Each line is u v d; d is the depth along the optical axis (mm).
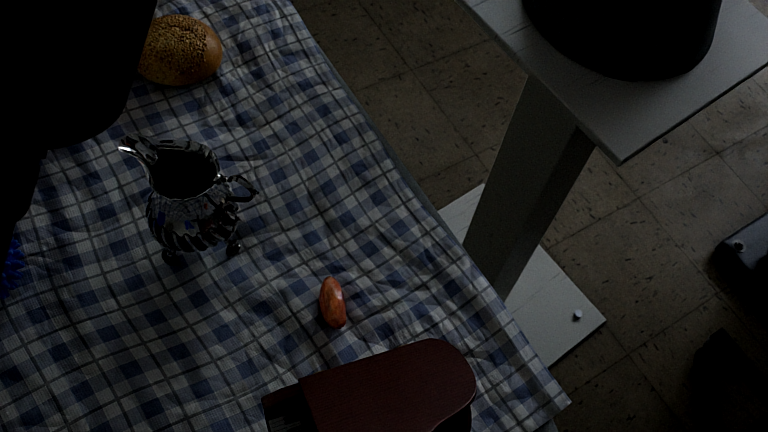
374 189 622
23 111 178
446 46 1951
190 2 687
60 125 187
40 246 545
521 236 1215
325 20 1918
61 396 496
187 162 511
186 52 617
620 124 761
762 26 881
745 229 1768
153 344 524
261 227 585
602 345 1599
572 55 788
